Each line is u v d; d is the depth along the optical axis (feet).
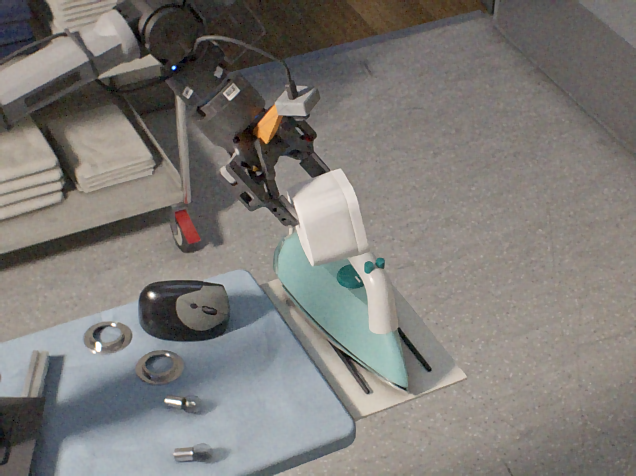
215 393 5.749
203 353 5.919
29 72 4.582
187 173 10.298
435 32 13.279
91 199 10.390
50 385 5.734
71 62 4.608
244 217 11.050
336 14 13.427
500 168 11.718
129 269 10.514
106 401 5.684
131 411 5.650
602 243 11.049
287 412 5.691
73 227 10.084
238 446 5.540
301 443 5.569
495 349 10.080
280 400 5.739
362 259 5.782
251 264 10.632
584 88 12.280
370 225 11.060
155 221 10.953
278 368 5.876
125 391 5.731
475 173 11.647
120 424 5.594
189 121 11.981
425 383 5.928
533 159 11.838
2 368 5.791
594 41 11.934
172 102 12.080
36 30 9.821
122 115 10.955
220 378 5.814
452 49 13.070
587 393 9.798
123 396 5.709
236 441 5.559
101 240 10.747
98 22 4.702
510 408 9.650
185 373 5.825
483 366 9.943
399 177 11.549
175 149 11.671
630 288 10.662
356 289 5.951
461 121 12.200
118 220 10.938
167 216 11.007
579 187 11.580
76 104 11.290
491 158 11.817
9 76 4.579
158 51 4.741
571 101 12.527
